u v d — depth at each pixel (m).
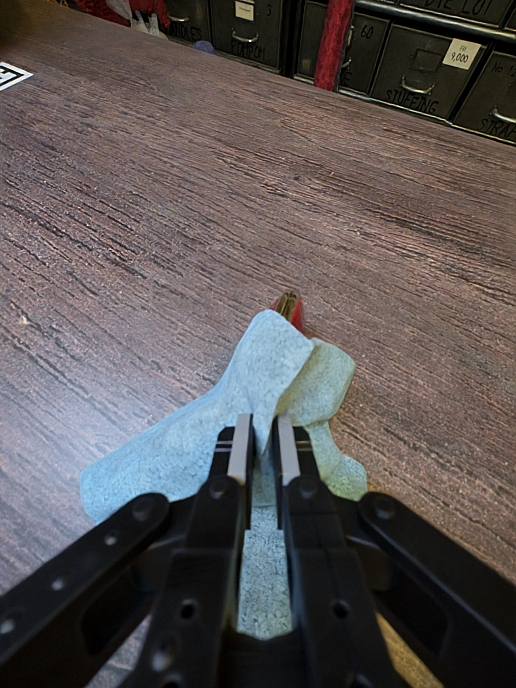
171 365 0.231
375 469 0.203
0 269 0.265
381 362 0.241
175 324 0.248
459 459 0.209
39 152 0.342
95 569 0.059
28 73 0.419
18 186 0.315
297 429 0.114
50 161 0.336
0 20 0.489
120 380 0.224
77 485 0.191
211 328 0.248
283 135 0.381
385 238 0.305
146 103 0.400
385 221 0.317
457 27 0.985
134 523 0.069
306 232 0.304
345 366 0.153
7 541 0.176
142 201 0.314
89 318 0.247
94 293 0.258
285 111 0.407
